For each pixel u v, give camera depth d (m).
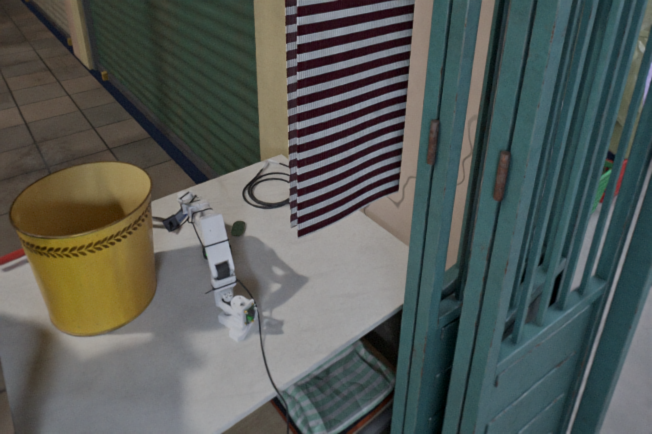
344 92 0.982
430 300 0.924
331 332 1.157
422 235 0.902
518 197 0.713
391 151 1.140
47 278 1.074
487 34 1.150
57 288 1.081
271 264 1.364
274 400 1.466
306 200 1.016
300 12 0.856
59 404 0.997
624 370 1.894
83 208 1.303
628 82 2.424
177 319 1.192
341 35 0.930
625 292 1.055
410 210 1.511
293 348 1.118
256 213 1.575
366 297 1.255
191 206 1.283
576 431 1.240
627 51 0.777
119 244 1.084
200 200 1.335
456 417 0.944
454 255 1.404
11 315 1.203
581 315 1.051
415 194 0.888
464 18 0.716
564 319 0.978
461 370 0.901
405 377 1.049
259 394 1.017
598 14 0.942
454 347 1.070
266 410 1.469
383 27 0.995
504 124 0.705
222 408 0.990
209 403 0.999
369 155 1.098
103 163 1.282
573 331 1.072
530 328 0.941
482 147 0.865
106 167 1.287
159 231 1.493
